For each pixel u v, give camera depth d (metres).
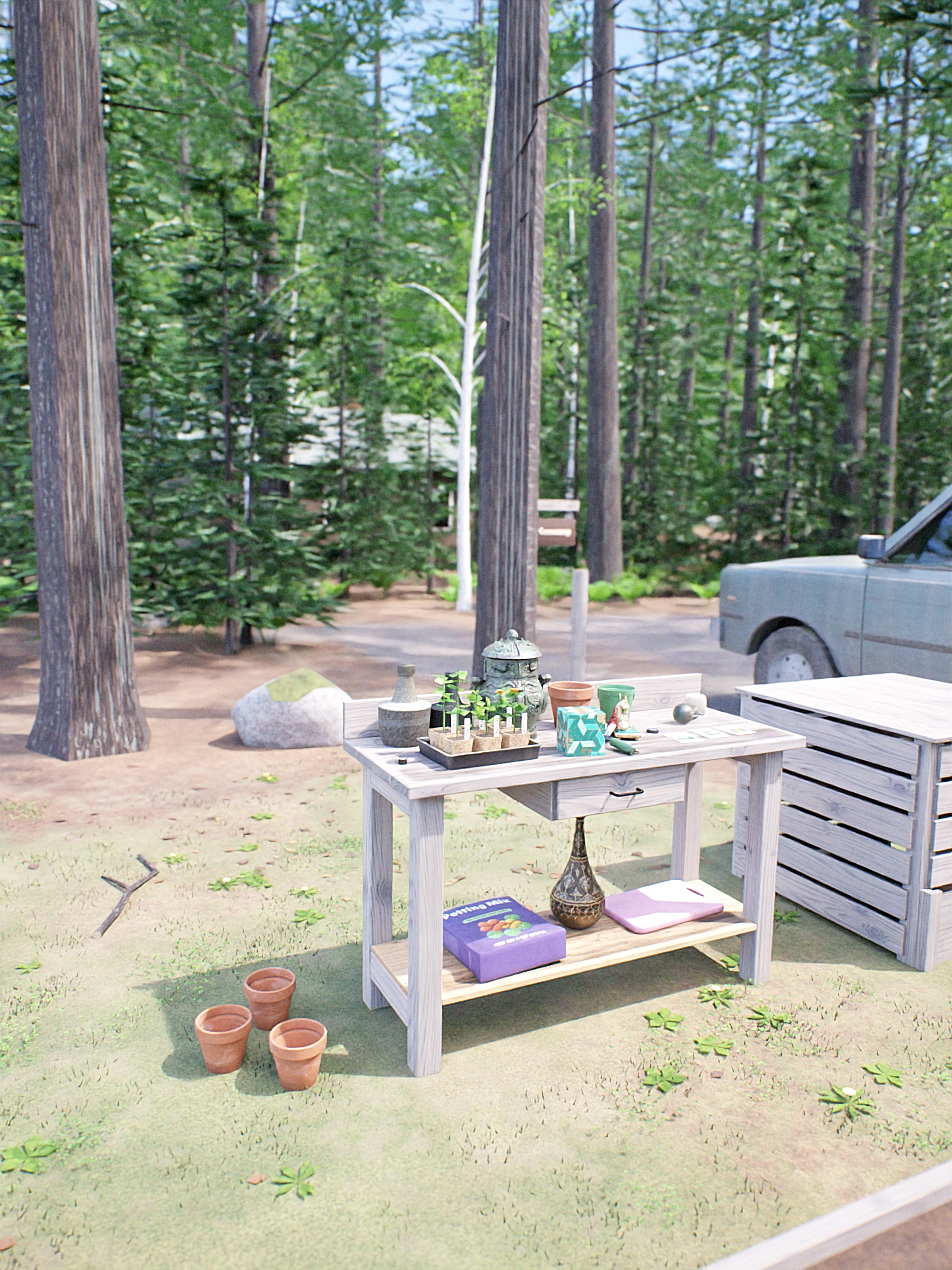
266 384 9.514
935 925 3.191
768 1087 2.538
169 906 3.628
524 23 6.147
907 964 3.252
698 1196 2.127
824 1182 2.179
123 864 4.047
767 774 2.996
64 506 5.603
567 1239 1.995
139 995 2.963
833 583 6.290
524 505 6.552
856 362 18.541
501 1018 2.863
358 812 4.797
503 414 6.474
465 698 3.022
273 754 5.907
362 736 2.878
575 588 7.723
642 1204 2.100
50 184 5.391
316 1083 2.523
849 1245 1.481
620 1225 2.036
